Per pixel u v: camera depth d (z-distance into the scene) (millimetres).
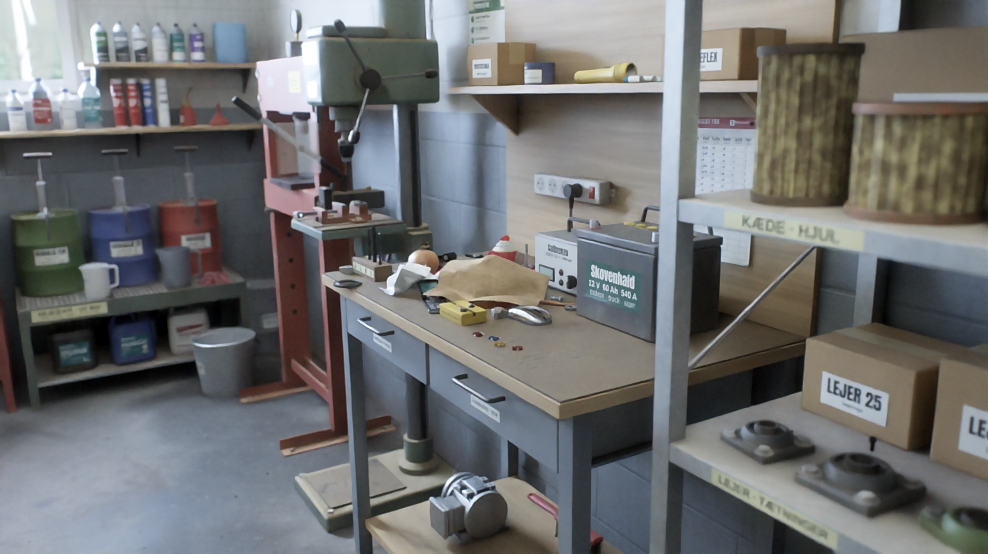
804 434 1207
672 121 1094
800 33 1463
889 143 887
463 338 1566
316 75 2402
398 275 1883
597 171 2018
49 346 4079
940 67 1047
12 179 3864
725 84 1393
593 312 1657
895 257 842
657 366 1184
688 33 1061
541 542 2160
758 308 1628
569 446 1303
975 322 1277
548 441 1356
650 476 2022
